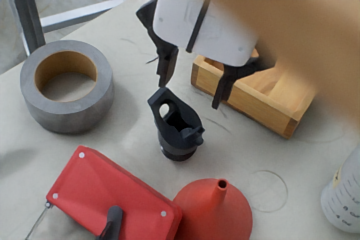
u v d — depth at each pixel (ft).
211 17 1.540
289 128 2.084
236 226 1.855
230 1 0.246
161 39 1.740
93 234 1.907
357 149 1.704
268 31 0.237
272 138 2.164
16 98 2.173
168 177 2.042
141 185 1.768
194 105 2.218
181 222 1.876
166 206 1.731
